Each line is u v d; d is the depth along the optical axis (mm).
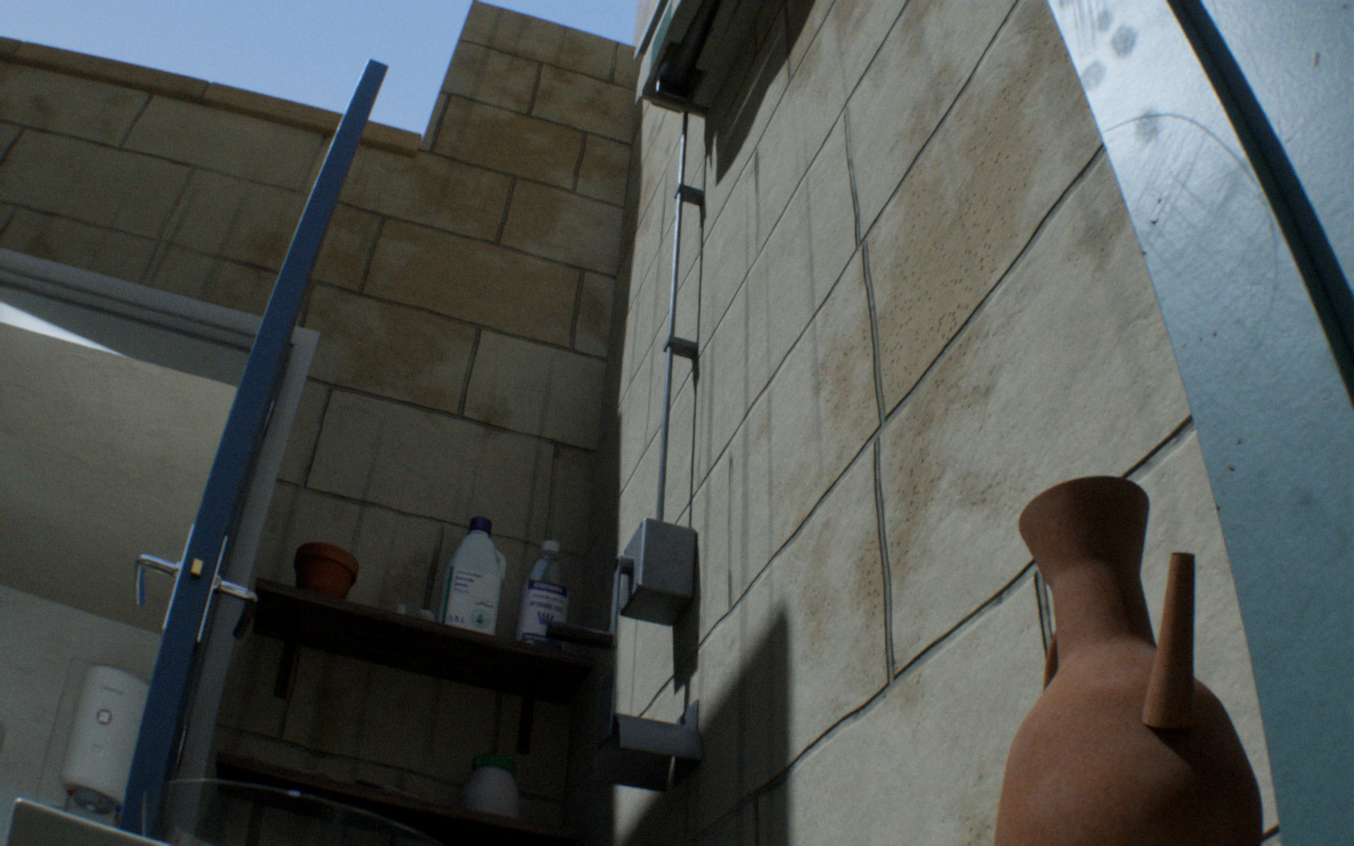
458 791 2037
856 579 1126
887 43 1406
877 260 1275
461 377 2598
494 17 3454
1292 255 339
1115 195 829
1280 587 303
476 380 2609
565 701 2208
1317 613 287
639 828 1600
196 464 3859
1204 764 411
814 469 1308
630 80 3501
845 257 1376
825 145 1554
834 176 1487
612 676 1486
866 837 958
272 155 2773
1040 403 875
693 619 1606
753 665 1336
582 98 3359
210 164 2678
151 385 3505
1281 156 379
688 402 1928
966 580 919
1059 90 947
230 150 2730
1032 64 1007
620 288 2849
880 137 1355
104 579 4623
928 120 1222
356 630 2013
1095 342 817
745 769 1273
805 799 1100
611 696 1465
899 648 1000
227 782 1785
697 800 1398
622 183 3193
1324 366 314
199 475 3914
